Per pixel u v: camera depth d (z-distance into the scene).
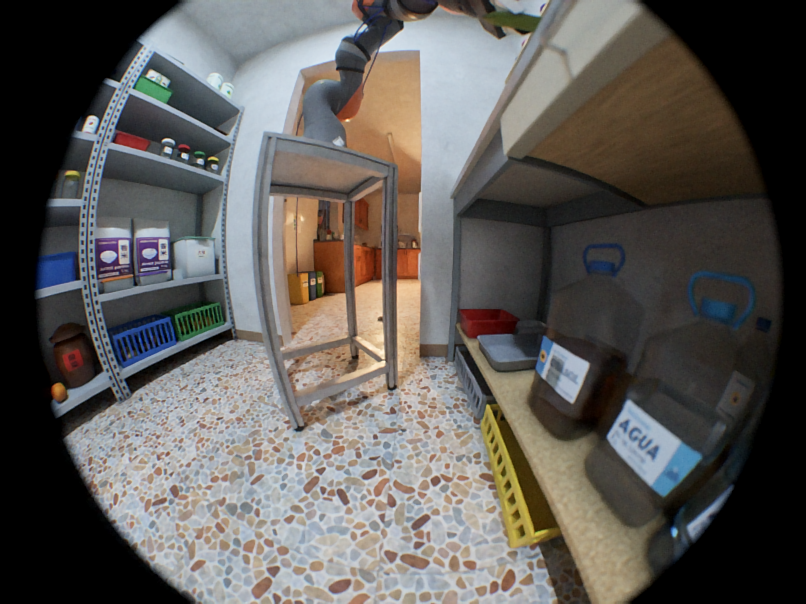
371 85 1.353
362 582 0.099
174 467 0.157
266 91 0.684
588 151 0.189
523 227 0.869
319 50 0.605
